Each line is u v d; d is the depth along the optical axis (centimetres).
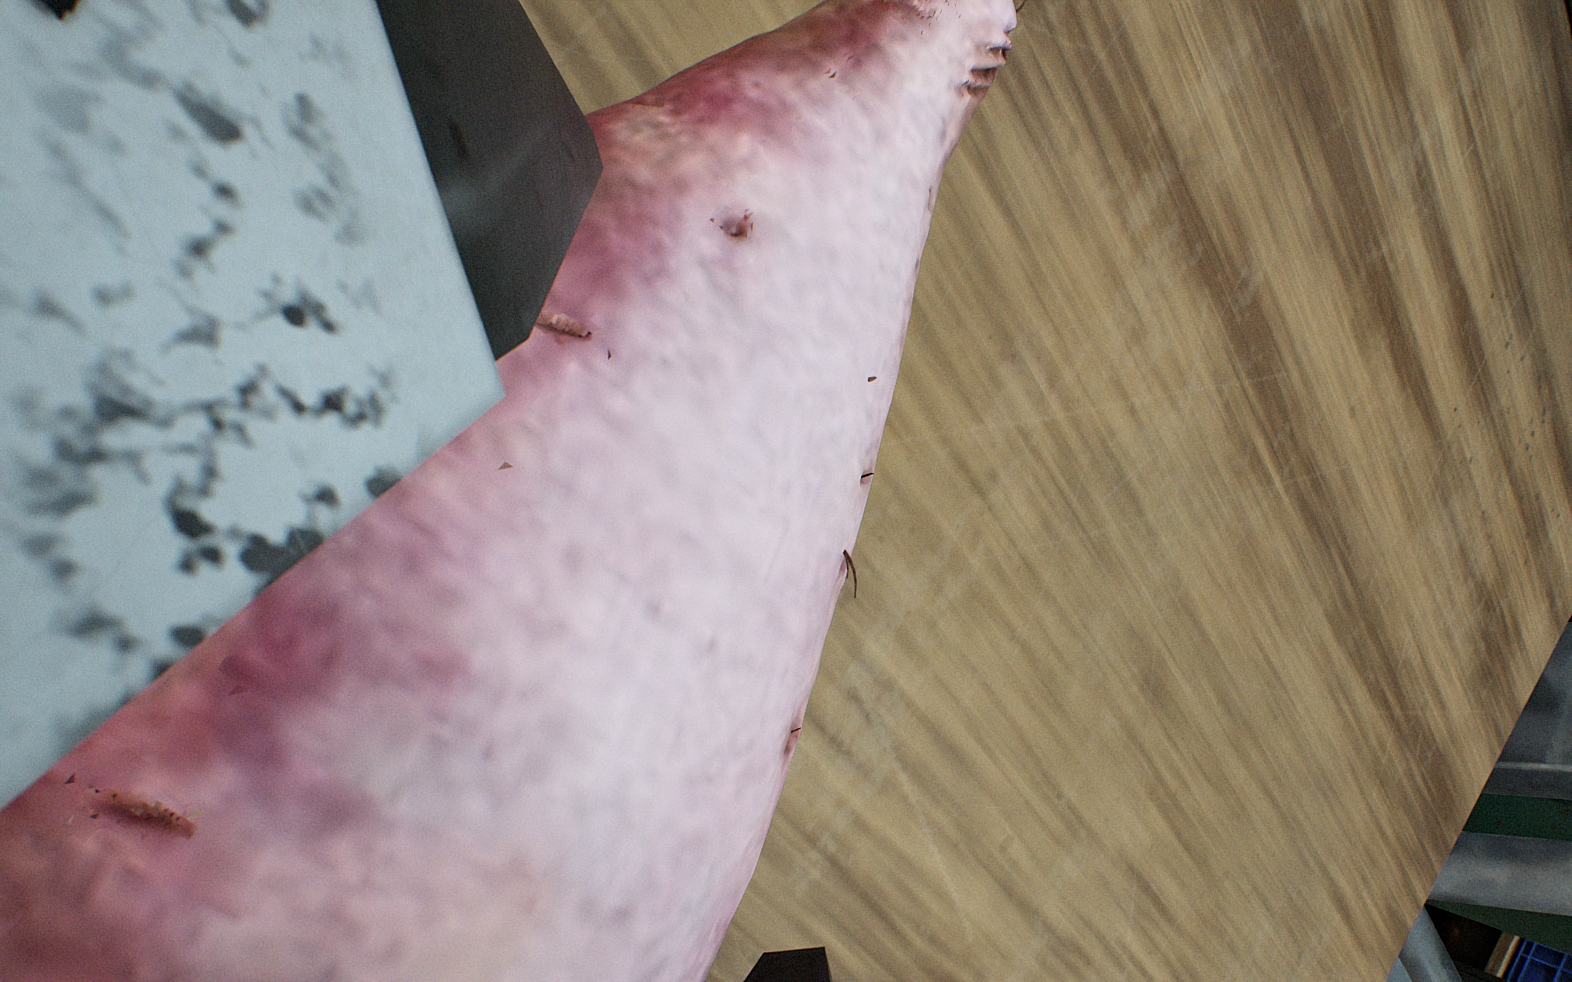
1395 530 30.3
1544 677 41.2
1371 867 32.4
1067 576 22.3
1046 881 23.4
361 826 7.7
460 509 8.2
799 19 11.0
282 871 7.5
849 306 10.3
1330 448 27.6
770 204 9.9
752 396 9.5
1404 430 29.7
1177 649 25.0
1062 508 21.9
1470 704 34.9
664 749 8.9
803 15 11.0
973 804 21.7
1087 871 24.2
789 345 9.8
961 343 19.6
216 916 7.3
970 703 21.2
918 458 19.4
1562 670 41.1
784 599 9.8
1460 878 40.0
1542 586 36.8
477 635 8.1
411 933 7.8
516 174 5.3
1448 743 34.3
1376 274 27.7
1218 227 23.6
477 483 8.3
